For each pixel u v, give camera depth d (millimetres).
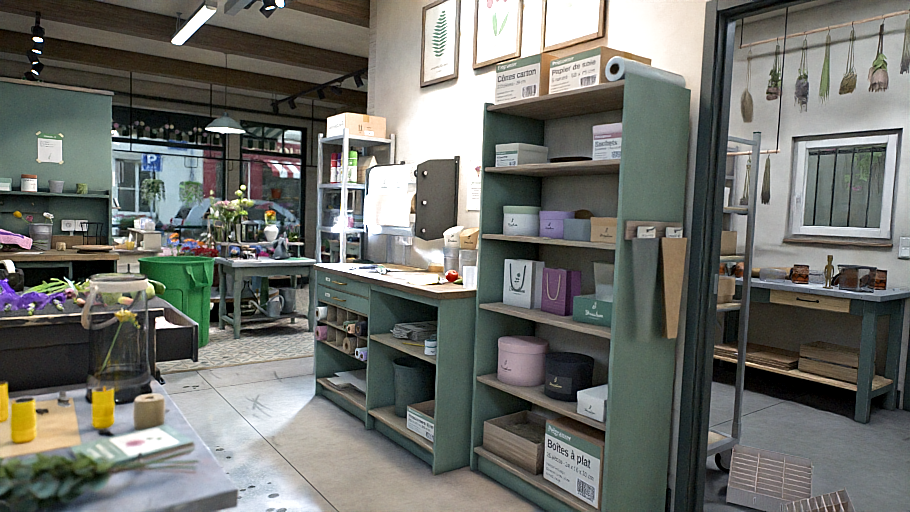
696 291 2388
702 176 2362
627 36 2664
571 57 2419
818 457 3240
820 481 2934
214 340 5519
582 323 2415
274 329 6118
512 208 2736
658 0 2533
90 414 1731
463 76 3653
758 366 4385
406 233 3653
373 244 4612
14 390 1943
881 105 4250
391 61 4360
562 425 2519
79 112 4466
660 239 2299
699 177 2373
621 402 2250
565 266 2918
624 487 2302
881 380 4090
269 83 7663
